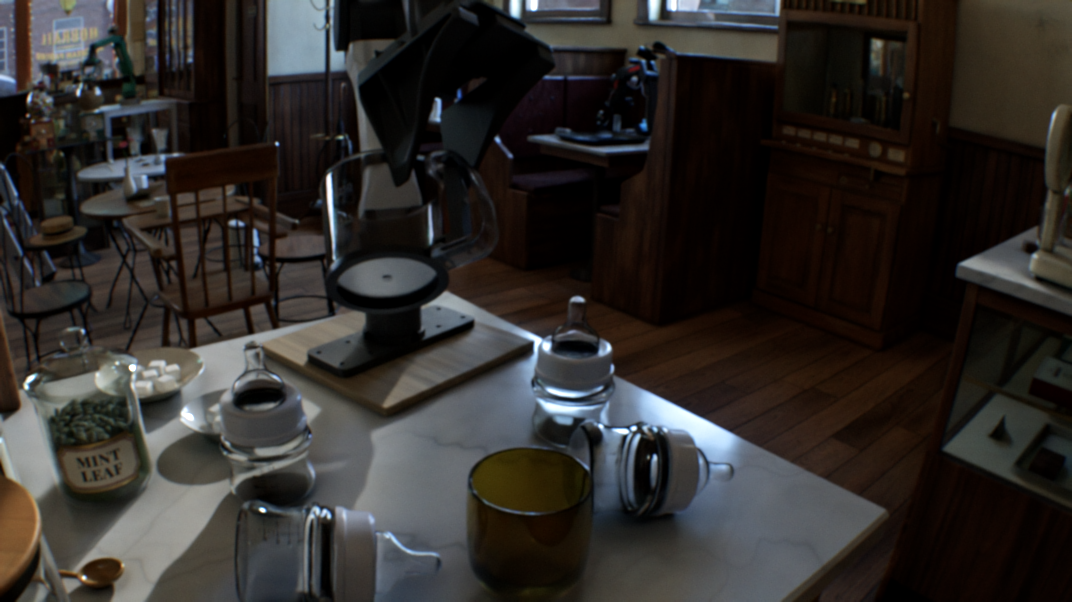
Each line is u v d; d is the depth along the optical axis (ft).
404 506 1.822
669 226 10.749
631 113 15.748
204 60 17.844
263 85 15.764
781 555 1.646
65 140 17.579
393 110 1.612
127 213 7.305
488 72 1.708
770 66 11.242
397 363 2.547
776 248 11.669
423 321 2.832
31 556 0.671
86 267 13.438
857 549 1.700
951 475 4.765
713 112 10.645
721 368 9.876
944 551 4.871
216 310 6.383
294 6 15.437
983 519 4.574
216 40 17.863
